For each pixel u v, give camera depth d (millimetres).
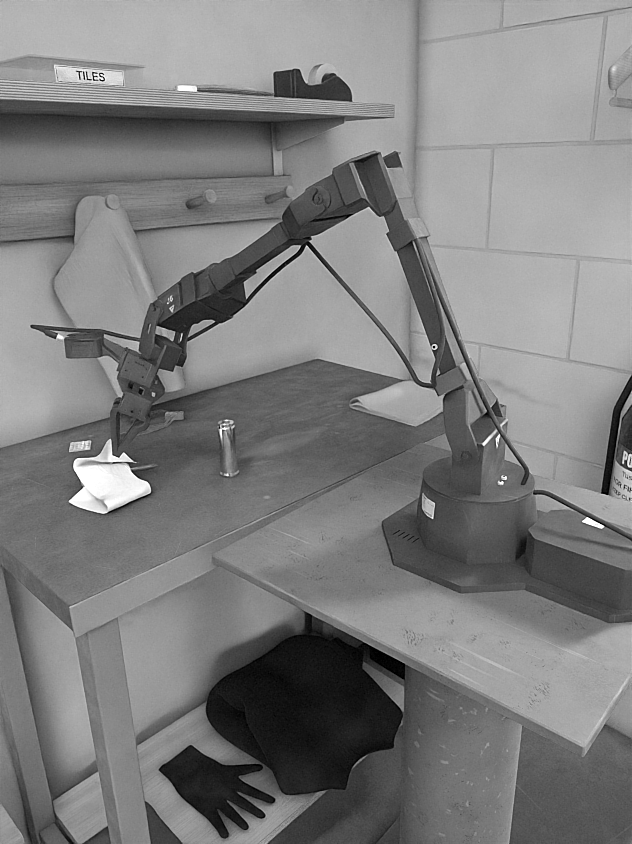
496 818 872
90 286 1096
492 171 1544
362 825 1473
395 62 1552
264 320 1460
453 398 727
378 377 1447
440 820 871
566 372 1547
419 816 894
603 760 1621
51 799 1275
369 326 1708
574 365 1529
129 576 762
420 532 798
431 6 1543
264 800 1296
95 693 820
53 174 1080
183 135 1223
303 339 1556
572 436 1578
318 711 1434
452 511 734
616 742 1670
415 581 728
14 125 1023
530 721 548
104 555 804
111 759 856
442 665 606
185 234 1274
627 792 1538
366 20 1461
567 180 1432
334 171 692
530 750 1652
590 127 1372
